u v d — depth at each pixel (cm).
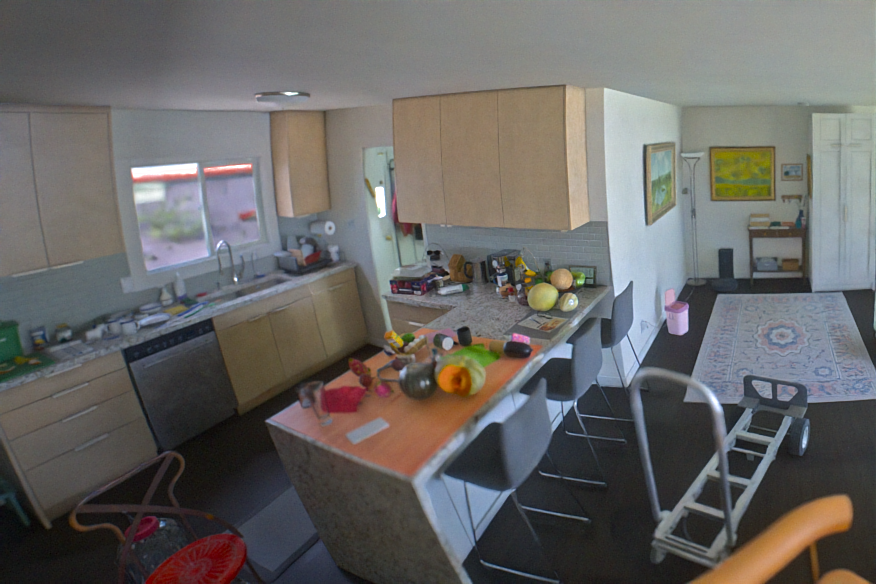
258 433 153.0
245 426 152.8
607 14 113.6
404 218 271.0
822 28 140.2
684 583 145.3
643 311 383.4
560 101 268.5
